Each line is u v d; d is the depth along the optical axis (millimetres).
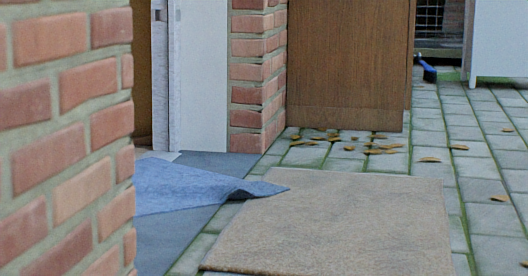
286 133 2400
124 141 1088
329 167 1979
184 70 2122
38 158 823
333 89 2435
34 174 816
